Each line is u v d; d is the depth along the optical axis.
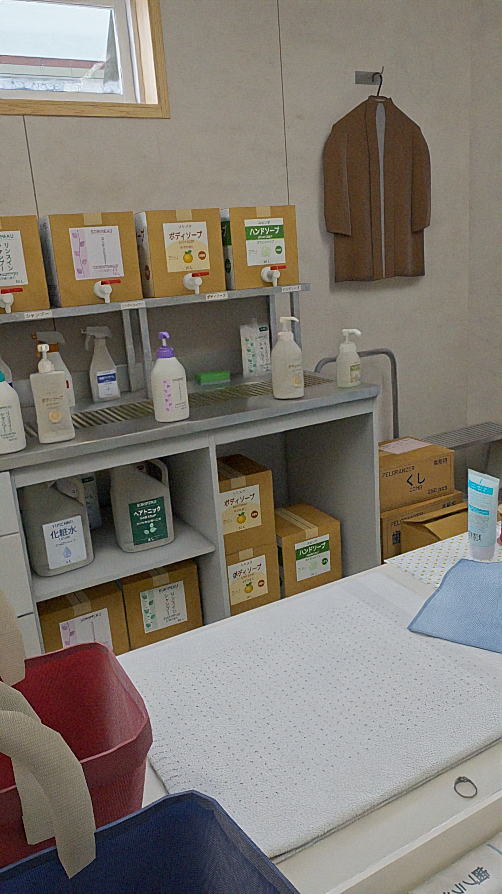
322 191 2.526
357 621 0.861
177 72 2.181
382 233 2.612
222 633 0.854
